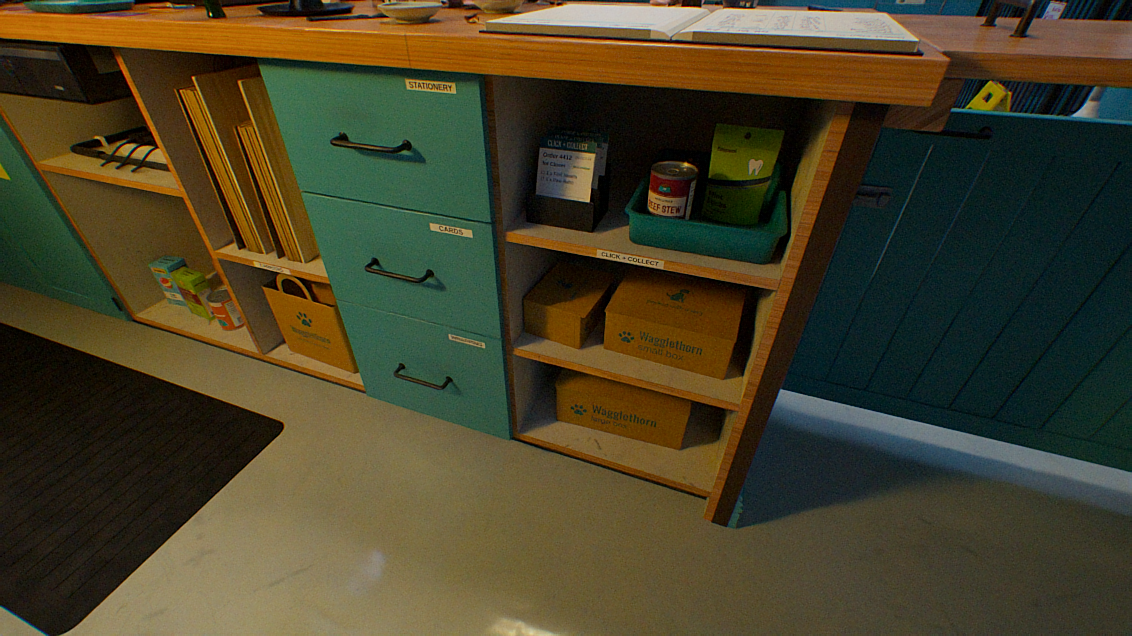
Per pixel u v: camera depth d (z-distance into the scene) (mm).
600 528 1078
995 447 1251
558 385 1116
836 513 1105
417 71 718
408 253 935
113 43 853
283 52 738
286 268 1131
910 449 1247
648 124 1083
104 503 1120
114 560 1015
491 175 788
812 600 956
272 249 1191
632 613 939
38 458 1222
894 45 491
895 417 1334
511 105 777
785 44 525
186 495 1137
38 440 1267
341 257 1011
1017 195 896
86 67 953
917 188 946
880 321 1119
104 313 1583
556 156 833
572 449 1129
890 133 907
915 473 1190
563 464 1214
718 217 865
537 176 855
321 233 992
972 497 1136
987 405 1140
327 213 953
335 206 934
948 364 1119
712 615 935
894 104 507
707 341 891
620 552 1035
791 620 928
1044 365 1045
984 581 984
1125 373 997
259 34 735
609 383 1121
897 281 1057
